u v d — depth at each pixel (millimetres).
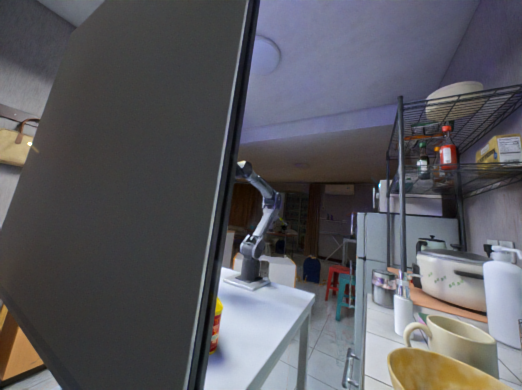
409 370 268
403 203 715
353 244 5191
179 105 318
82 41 721
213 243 236
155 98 361
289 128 2446
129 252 295
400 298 447
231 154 272
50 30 1312
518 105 736
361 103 1943
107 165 396
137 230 298
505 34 811
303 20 1201
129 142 373
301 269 4074
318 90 1821
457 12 1068
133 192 327
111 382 252
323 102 1994
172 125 315
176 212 264
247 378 328
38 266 453
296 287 2946
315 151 3393
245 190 7172
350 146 3017
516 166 633
